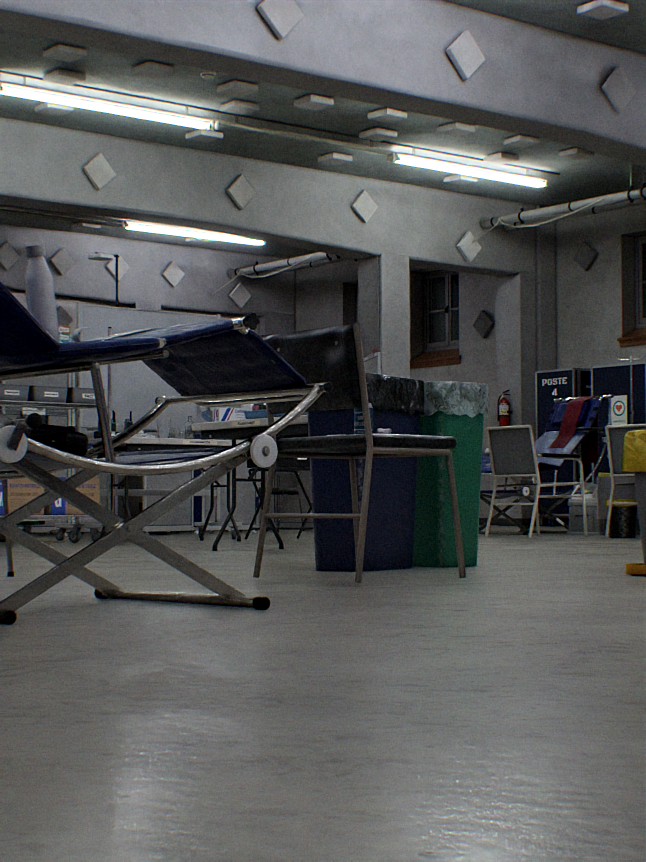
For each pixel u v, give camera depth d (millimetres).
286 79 11894
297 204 18593
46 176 16557
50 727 1827
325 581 5412
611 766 1542
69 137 16744
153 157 17383
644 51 13966
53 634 3173
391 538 6414
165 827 1254
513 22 13043
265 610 3895
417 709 1981
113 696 2126
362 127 16732
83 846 1184
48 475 3616
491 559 7632
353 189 19132
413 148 17618
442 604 4116
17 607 3530
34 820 1283
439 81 12502
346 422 6245
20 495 10791
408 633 3173
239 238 23611
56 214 21100
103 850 1170
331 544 6278
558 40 13369
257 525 15613
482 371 22177
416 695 2128
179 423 12596
